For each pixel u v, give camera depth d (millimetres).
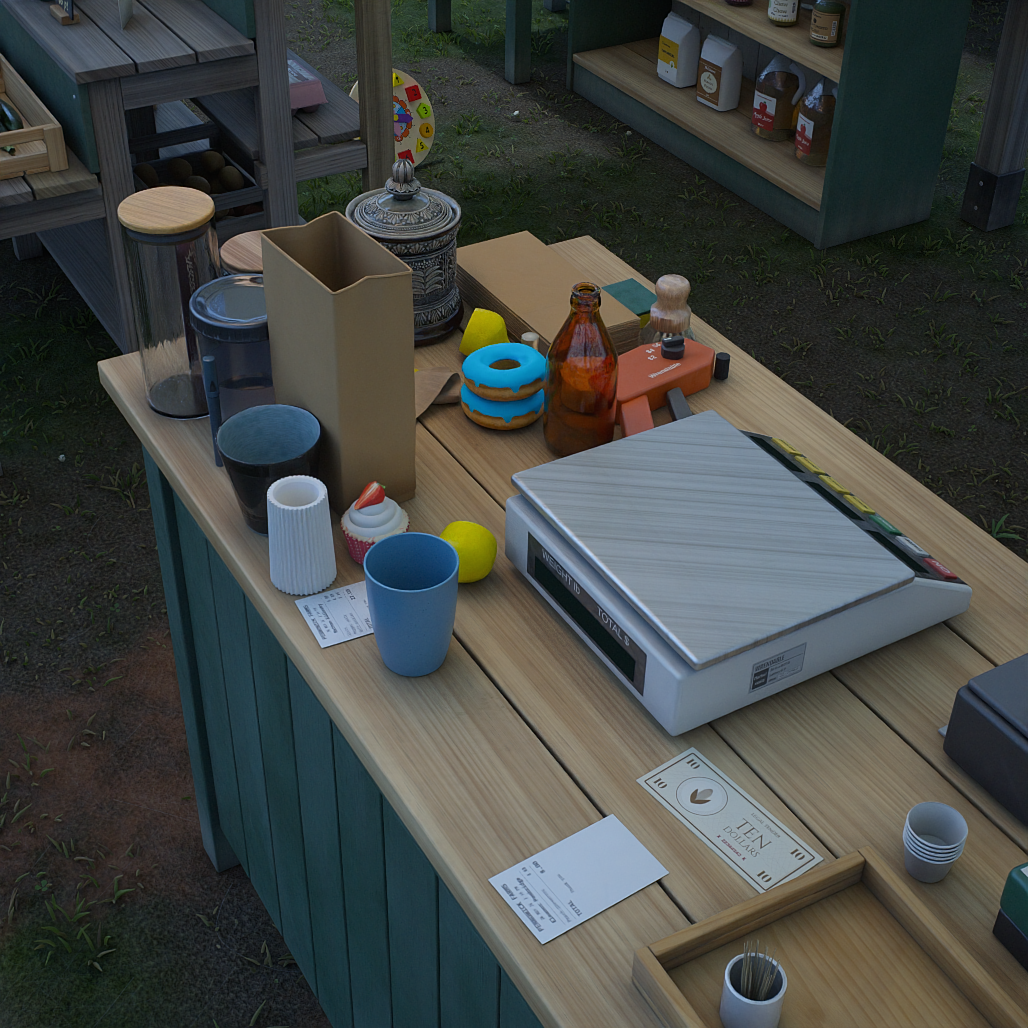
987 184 4009
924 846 1196
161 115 4224
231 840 2195
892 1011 1120
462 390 1743
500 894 1207
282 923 2058
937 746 1348
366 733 1347
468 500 1623
